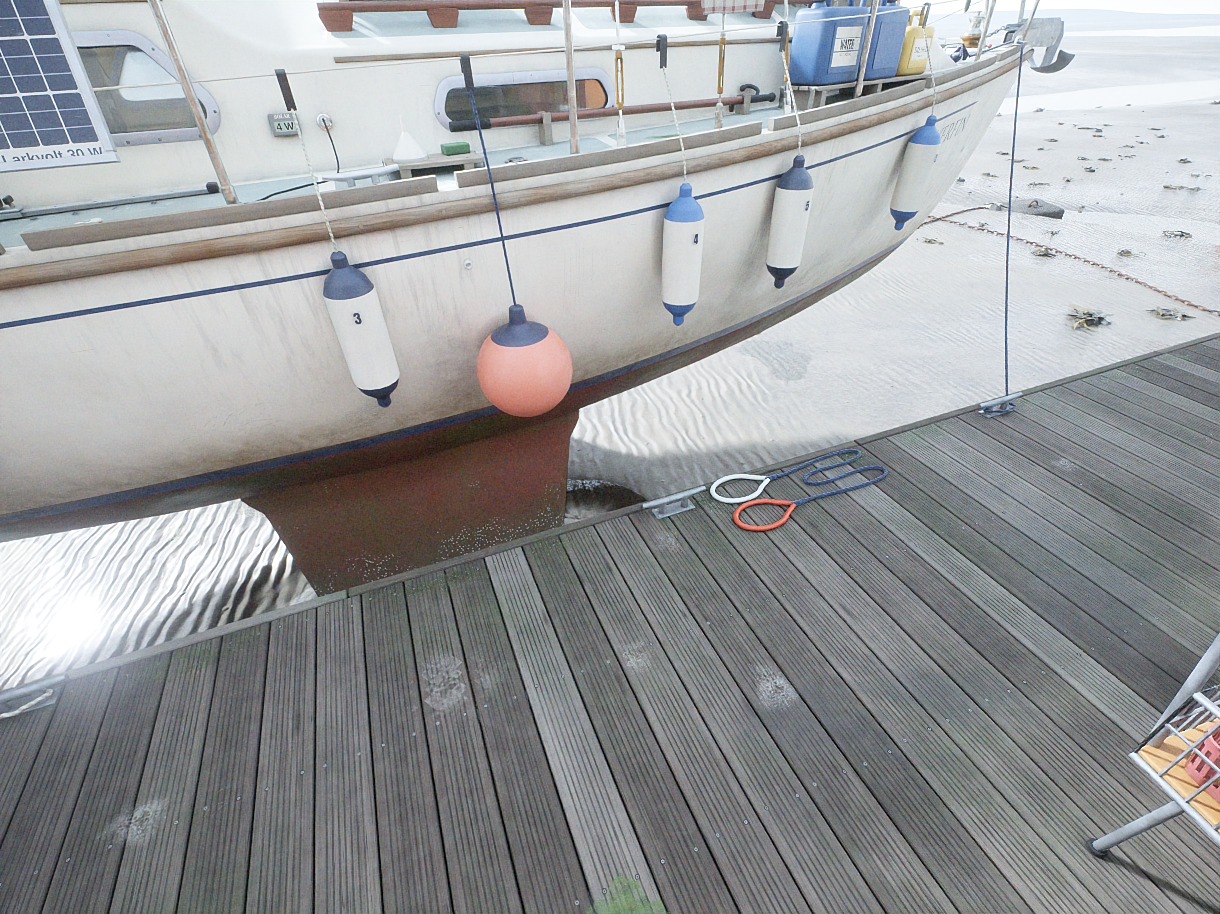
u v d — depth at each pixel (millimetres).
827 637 1809
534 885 1302
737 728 1582
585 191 1846
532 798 1453
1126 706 1592
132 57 1644
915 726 1569
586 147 2045
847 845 1346
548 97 2107
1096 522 2180
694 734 1573
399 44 1869
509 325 1901
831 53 2260
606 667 1750
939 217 9086
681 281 2099
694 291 2142
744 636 1823
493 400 1959
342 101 1860
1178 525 2150
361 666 1781
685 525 2244
